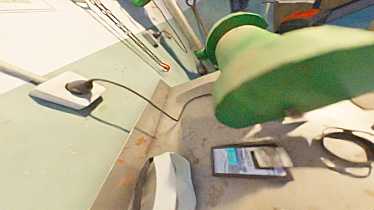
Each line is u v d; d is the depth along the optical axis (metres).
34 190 0.182
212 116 0.337
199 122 0.343
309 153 0.185
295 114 0.118
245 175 0.184
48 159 0.205
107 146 0.291
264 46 0.097
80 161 0.239
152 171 0.294
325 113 0.214
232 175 0.192
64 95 0.224
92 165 0.252
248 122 0.164
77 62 0.305
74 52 0.308
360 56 0.068
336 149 0.174
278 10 1.837
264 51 0.092
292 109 0.123
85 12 0.383
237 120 0.158
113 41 0.439
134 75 0.466
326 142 0.185
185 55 1.222
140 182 0.273
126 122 0.359
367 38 0.063
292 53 0.075
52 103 0.236
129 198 0.262
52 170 0.204
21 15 0.246
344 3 1.754
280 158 0.155
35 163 0.192
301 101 0.113
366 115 0.187
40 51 0.250
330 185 0.153
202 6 1.547
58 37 0.289
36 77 0.218
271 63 0.079
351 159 0.161
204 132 0.308
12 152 0.178
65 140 0.232
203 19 1.681
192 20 1.694
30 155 0.191
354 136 0.171
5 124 0.182
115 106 0.348
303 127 0.214
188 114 0.393
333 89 0.096
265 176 0.172
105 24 0.437
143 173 0.285
